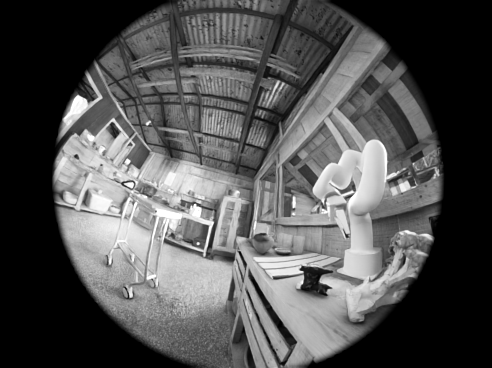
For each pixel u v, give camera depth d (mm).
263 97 1360
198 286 665
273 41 381
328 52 329
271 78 959
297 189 3273
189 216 1735
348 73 270
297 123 1073
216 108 1681
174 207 1934
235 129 2076
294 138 1117
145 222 1620
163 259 877
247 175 3107
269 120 1857
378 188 123
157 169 2335
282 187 1143
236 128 2046
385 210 146
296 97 1075
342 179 273
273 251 479
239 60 750
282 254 422
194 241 1662
